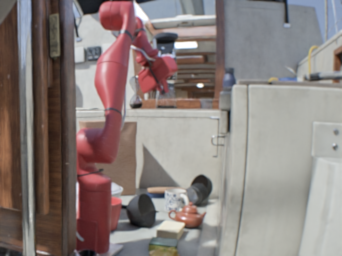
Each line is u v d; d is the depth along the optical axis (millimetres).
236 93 336
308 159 290
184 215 976
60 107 543
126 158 1430
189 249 809
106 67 796
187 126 1437
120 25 851
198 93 8231
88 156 778
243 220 344
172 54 1588
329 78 285
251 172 333
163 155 1525
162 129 1511
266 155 320
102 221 789
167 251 635
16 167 563
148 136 1557
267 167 321
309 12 1410
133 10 830
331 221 227
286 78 1418
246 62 1720
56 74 538
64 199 561
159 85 1117
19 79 506
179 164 1483
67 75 530
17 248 639
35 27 503
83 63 2382
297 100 289
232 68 1606
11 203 580
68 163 551
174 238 874
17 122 549
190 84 6384
